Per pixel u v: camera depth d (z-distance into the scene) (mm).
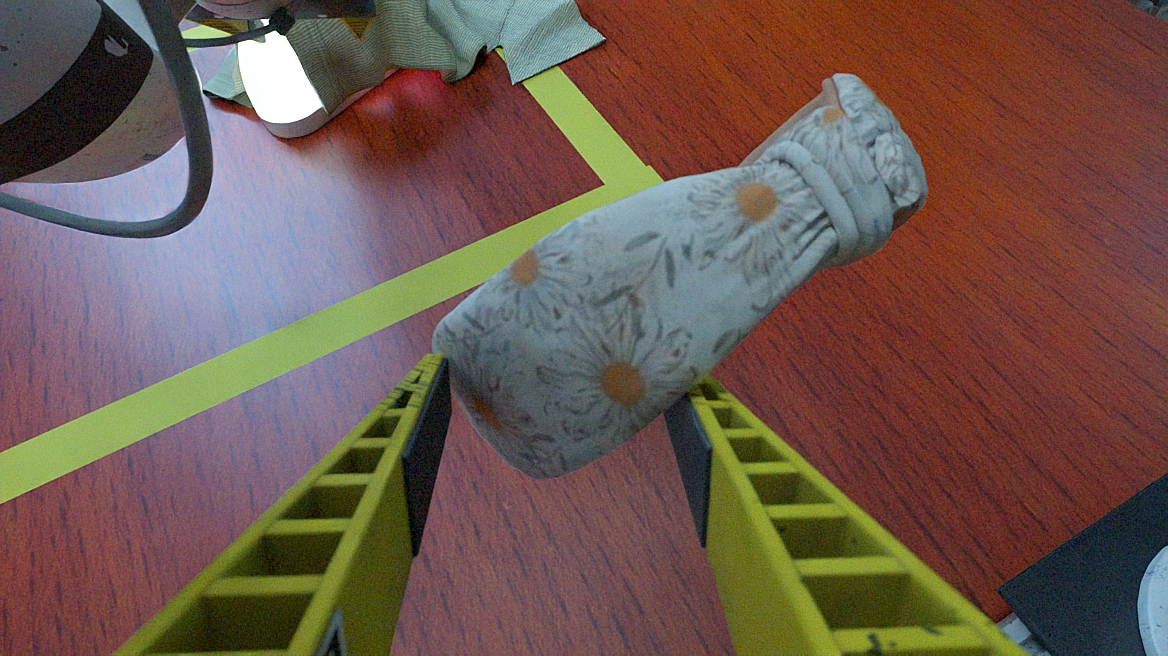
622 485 447
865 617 89
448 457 464
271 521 98
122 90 231
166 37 112
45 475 471
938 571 409
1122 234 535
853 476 443
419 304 533
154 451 477
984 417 460
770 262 132
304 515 106
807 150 137
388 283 545
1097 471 436
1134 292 506
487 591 416
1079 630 355
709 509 124
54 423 493
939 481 438
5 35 192
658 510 437
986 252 532
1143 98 615
